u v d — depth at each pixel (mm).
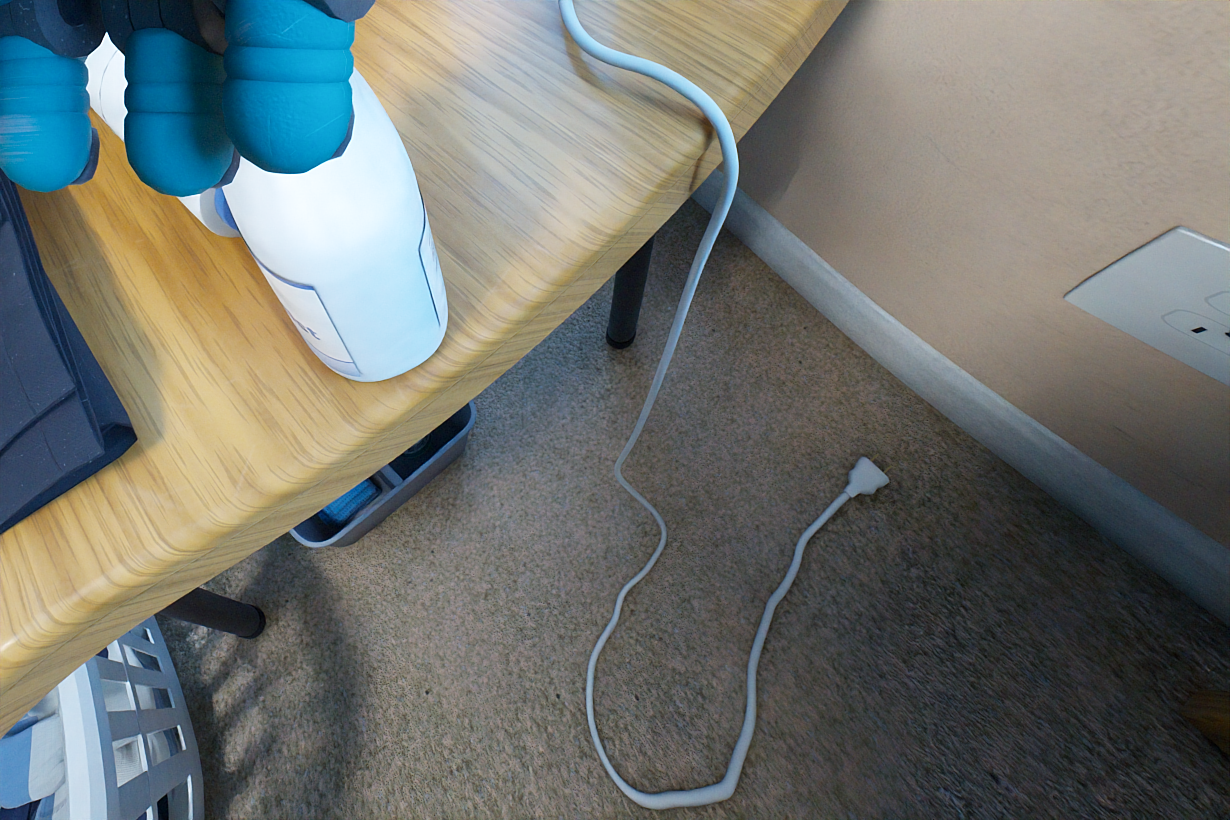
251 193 183
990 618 569
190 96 87
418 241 196
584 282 264
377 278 189
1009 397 603
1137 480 554
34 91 90
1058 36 433
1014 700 543
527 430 824
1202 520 536
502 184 279
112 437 232
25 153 89
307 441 219
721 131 263
